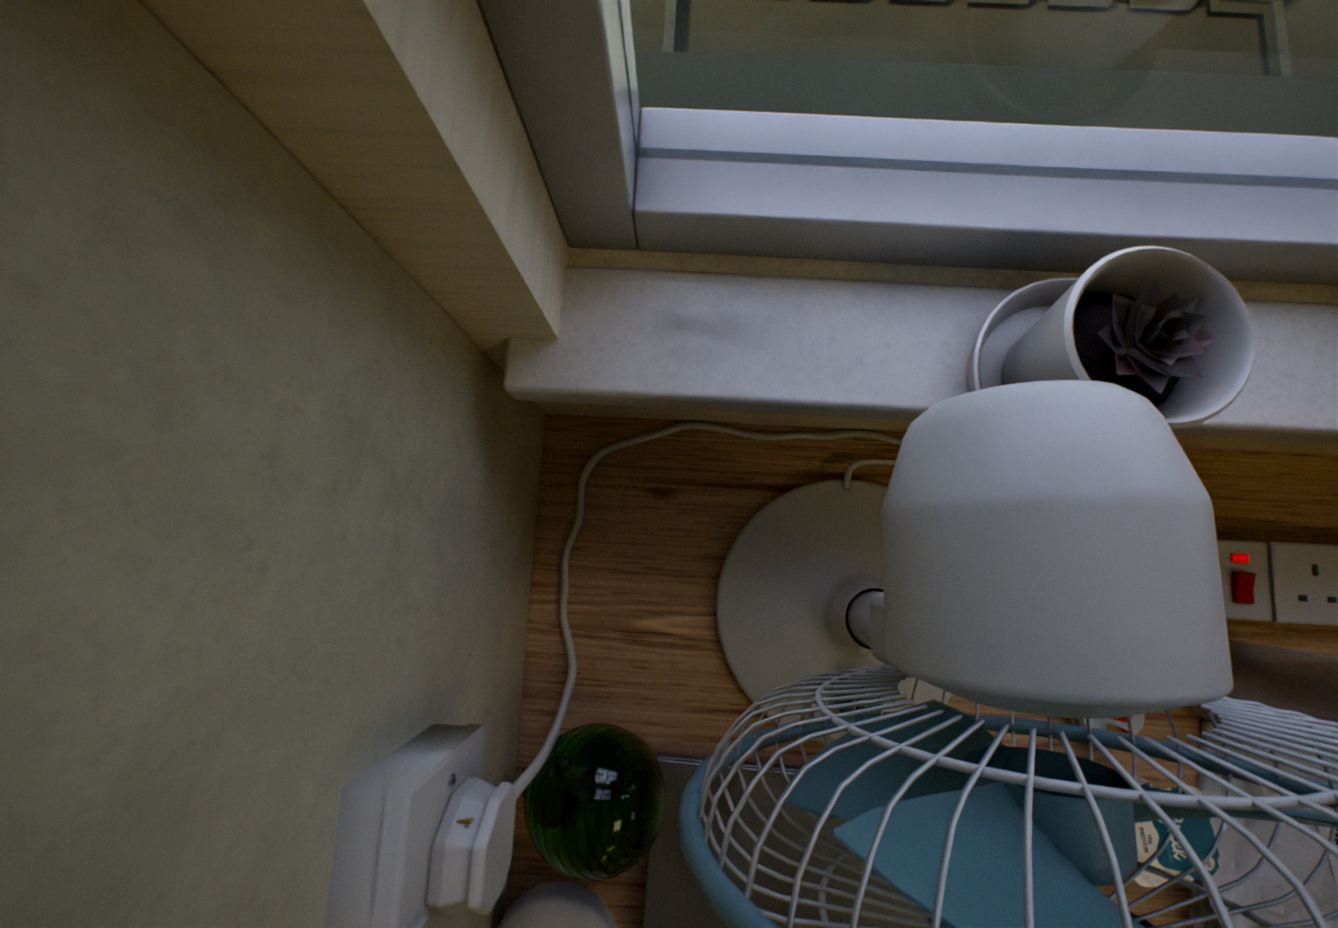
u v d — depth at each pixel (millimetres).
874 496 469
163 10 128
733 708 469
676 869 437
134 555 130
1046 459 180
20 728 109
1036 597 173
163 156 132
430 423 279
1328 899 438
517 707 462
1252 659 409
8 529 106
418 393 265
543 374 319
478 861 237
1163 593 167
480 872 237
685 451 498
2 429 104
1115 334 251
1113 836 185
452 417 305
